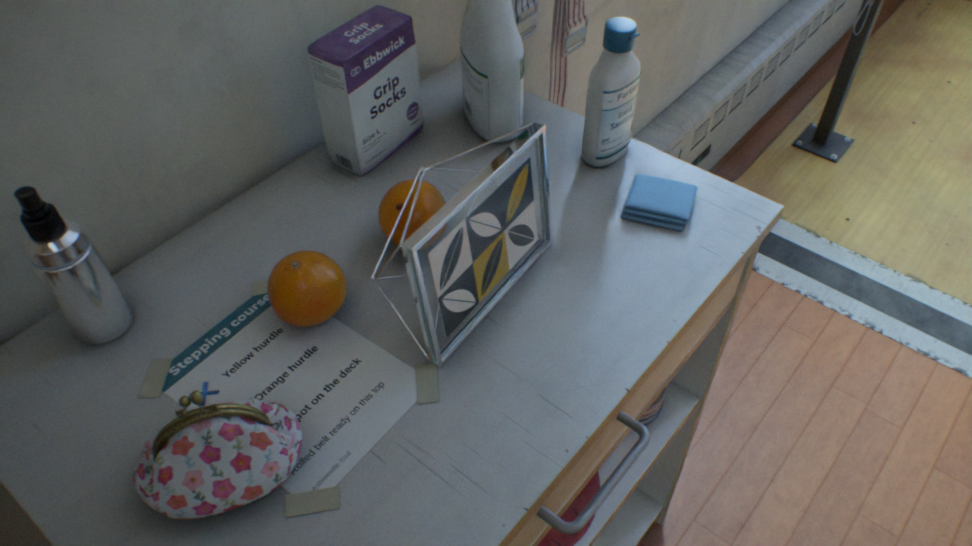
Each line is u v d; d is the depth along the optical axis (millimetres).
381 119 845
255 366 685
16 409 657
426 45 1008
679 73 1746
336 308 698
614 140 849
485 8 805
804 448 1495
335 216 821
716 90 1824
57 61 645
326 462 617
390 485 603
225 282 756
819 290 1768
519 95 866
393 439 632
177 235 804
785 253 1836
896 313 1707
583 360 685
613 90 796
